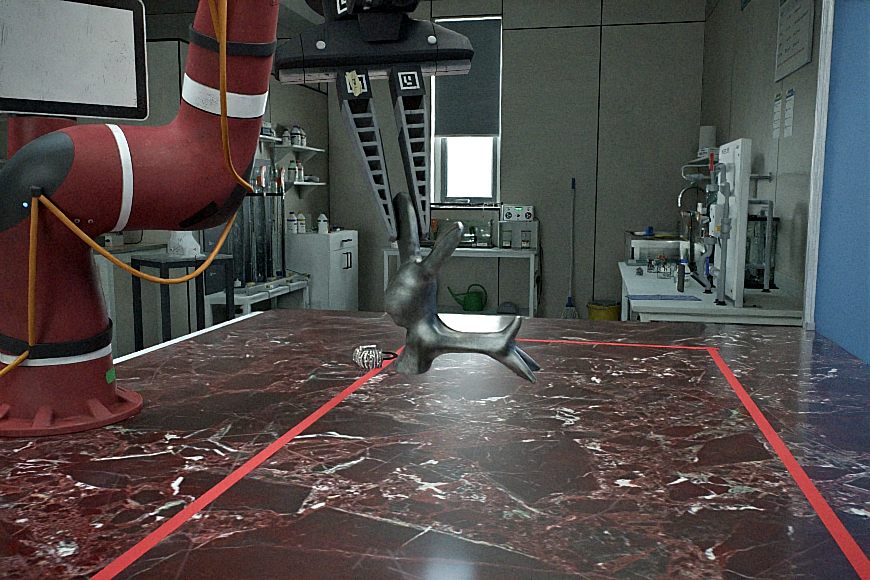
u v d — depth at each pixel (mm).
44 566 615
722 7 5497
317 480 801
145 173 939
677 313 2963
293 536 670
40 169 886
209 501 745
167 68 4600
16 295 943
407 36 492
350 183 7145
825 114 1650
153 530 681
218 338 1582
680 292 3378
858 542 661
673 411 1059
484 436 948
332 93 7075
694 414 1045
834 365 1348
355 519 705
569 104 6650
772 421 1014
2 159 4837
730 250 3004
